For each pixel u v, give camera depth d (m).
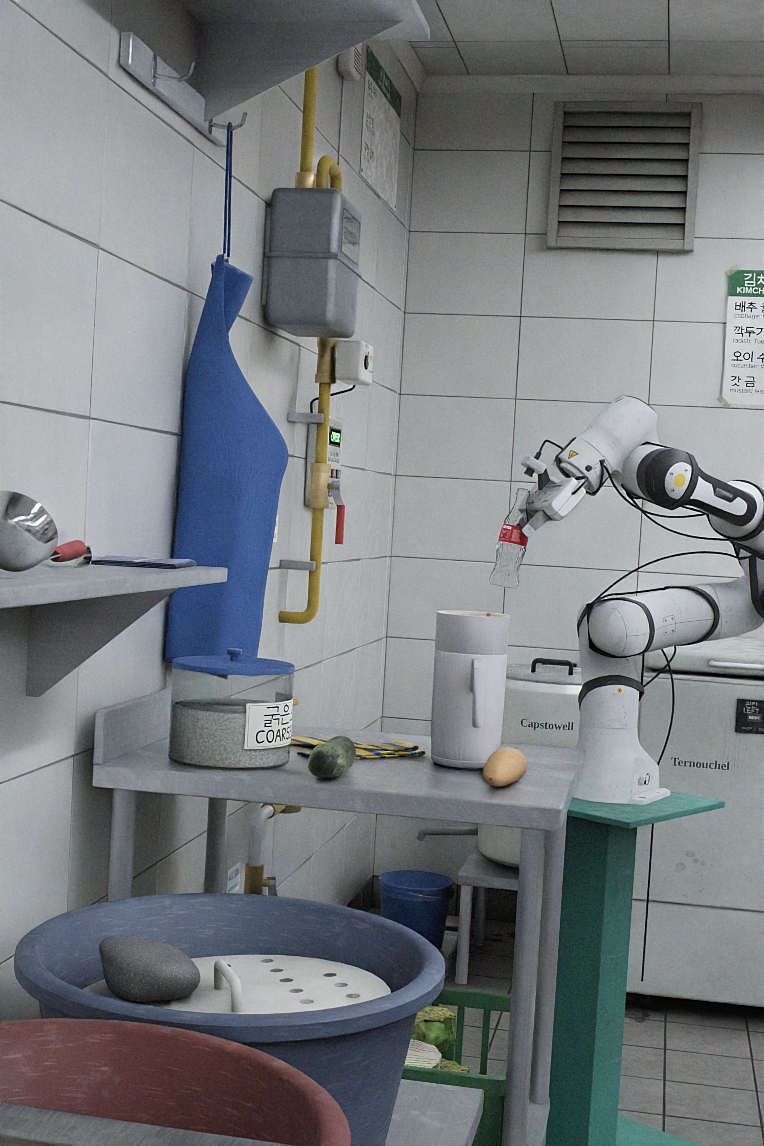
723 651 3.789
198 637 2.552
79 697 2.227
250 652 2.586
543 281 4.523
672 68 4.333
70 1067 1.528
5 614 1.959
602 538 4.512
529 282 4.532
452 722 2.331
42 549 1.638
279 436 2.607
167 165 2.452
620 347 4.484
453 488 4.596
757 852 3.717
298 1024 1.592
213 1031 1.575
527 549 4.557
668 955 3.767
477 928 4.317
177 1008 1.810
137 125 2.309
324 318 2.994
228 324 2.607
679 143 4.427
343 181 3.693
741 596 2.827
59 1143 0.905
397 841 4.663
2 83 1.848
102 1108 1.525
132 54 2.219
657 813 2.721
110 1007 1.602
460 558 4.598
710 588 2.844
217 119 2.634
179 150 2.504
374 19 2.489
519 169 4.527
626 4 3.820
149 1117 1.517
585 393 4.509
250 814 3.216
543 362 4.530
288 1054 1.621
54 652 2.025
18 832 2.041
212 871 2.714
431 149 4.579
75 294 2.118
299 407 3.407
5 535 1.620
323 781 2.178
